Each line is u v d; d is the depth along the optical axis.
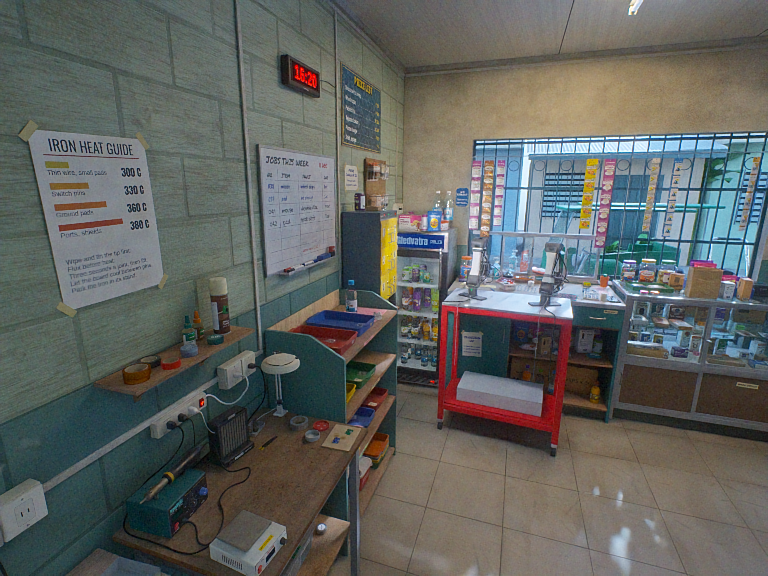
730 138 2.937
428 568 1.856
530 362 3.287
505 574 1.829
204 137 1.371
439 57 3.182
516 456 2.632
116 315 1.115
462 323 3.174
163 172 1.226
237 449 1.459
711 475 2.467
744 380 2.753
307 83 1.895
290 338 1.744
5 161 0.850
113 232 1.083
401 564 1.875
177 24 1.231
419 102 3.497
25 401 0.920
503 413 2.728
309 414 1.801
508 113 3.294
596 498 2.280
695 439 2.821
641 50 2.910
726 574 1.835
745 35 2.691
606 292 3.112
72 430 1.025
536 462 2.575
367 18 2.450
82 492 1.064
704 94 2.868
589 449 2.706
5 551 0.906
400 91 3.417
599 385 3.284
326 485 1.327
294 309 2.029
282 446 1.525
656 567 1.867
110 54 1.042
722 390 2.808
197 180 1.355
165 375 1.107
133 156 1.123
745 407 2.786
